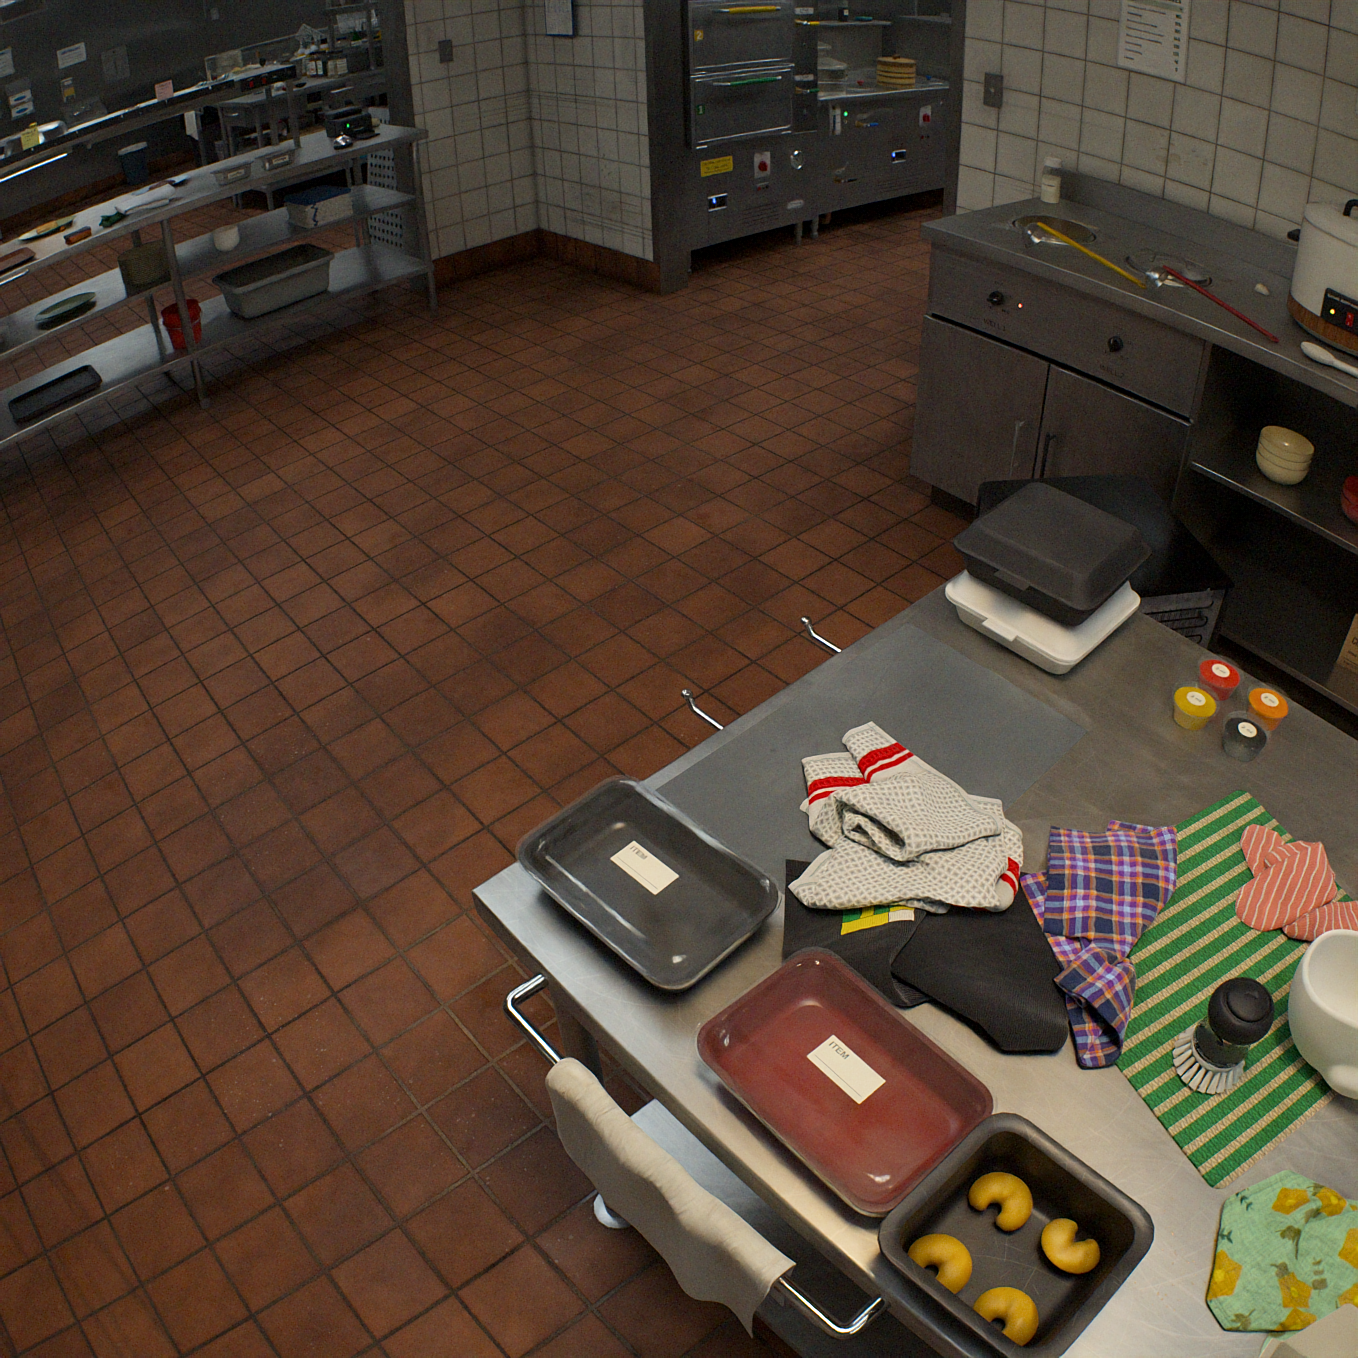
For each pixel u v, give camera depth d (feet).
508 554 9.850
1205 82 7.554
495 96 14.653
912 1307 2.240
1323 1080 2.568
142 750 7.922
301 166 11.961
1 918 6.537
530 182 15.988
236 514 10.715
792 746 3.774
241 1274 4.722
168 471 11.646
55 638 9.158
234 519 10.636
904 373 12.793
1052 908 3.105
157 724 8.161
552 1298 4.745
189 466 11.694
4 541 10.716
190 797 7.517
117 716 8.250
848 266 16.080
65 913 6.612
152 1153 5.249
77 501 11.287
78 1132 5.292
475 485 10.872
